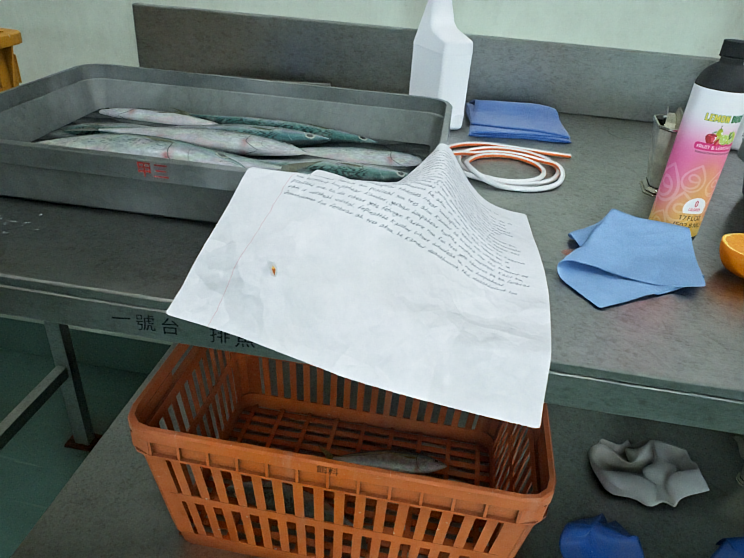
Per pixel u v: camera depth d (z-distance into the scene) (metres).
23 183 0.635
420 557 1.034
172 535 1.040
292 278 0.499
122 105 0.918
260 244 0.515
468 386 0.466
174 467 0.899
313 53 1.148
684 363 0.477
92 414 1.544
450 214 0.568
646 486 1.154
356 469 0.812
